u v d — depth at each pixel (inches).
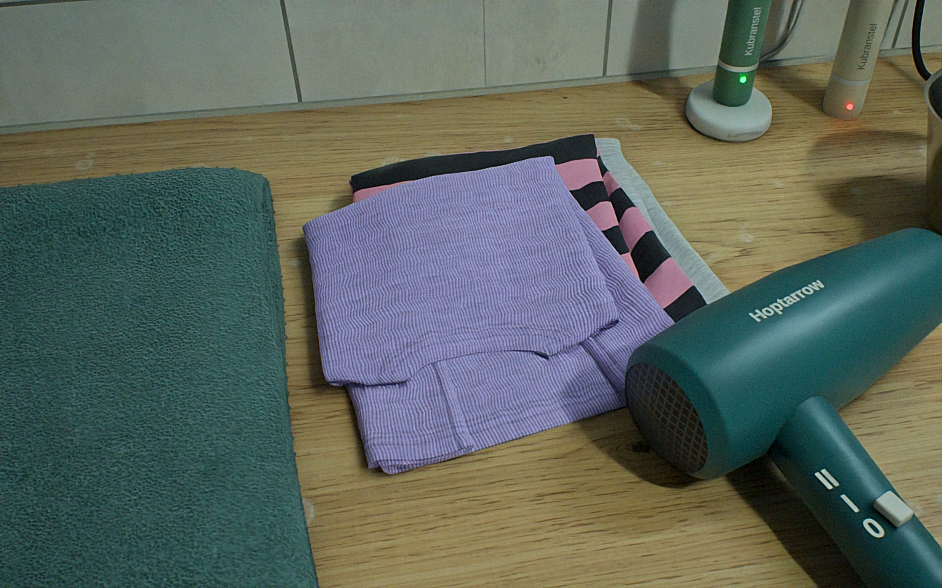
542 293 22.16
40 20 26.92
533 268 22.64
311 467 19.45
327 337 21.31
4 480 18.37
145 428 19.26
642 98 29.95
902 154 27.43
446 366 20.92
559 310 21.76
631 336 21.49
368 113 29.50
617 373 20.76
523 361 21.12
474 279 22.25
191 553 16.95
